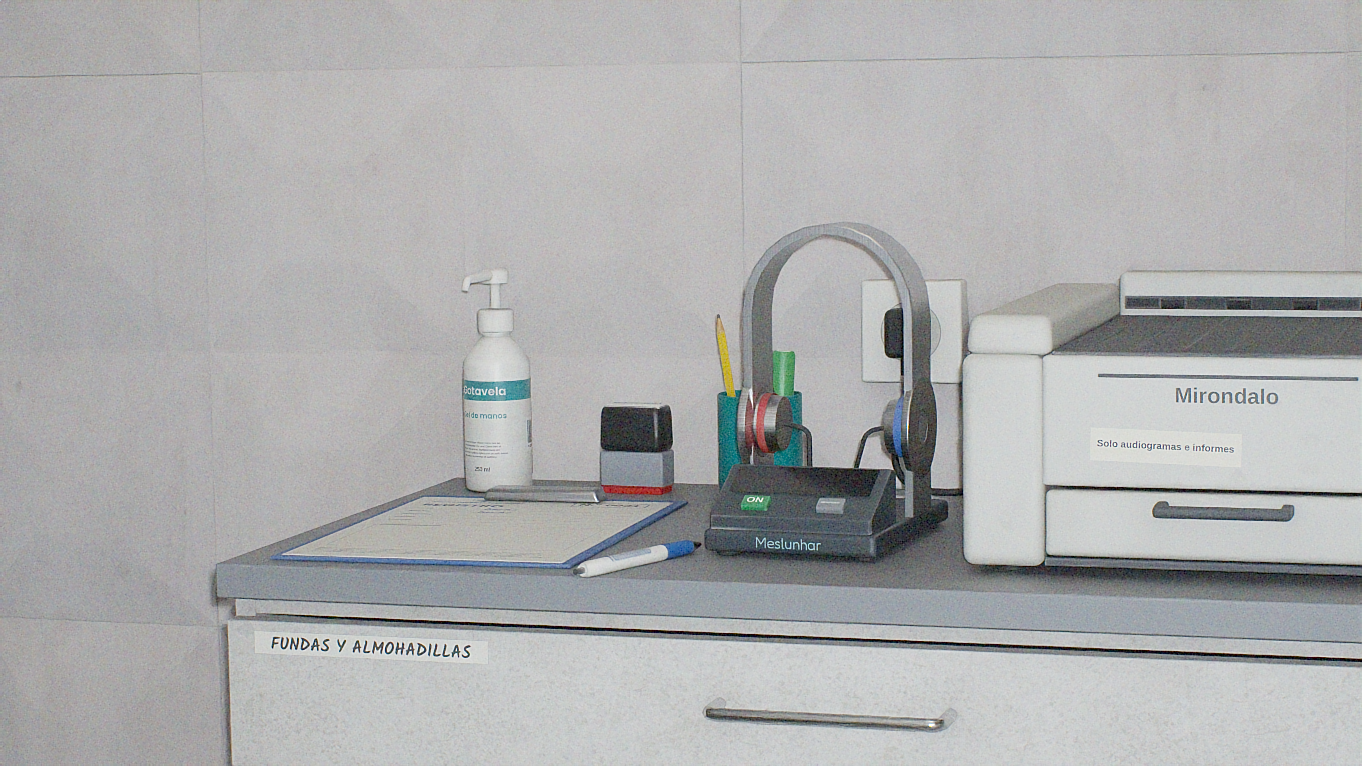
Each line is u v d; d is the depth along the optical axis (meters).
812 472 2.077
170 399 2.614
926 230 2.375
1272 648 1.885
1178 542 1.924
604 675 2.001
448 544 2.113
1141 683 1.893
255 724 2.083
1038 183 2.380
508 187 2.494
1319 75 2.300
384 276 2.527
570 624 2.025
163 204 2.596
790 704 1.964
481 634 2.025
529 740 2.022
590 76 2.479
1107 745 1.904
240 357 2.603
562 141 2.467
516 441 2.406
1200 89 2.324
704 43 2.444
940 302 2.366
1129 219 2.327
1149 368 1.922
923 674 1.935
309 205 2.533
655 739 1.995
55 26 2.605
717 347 2.471
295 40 2.548
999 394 1.953
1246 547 1.911
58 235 2.606
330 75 2.551
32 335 2.658
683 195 2.450
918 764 1.942
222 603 2.632
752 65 2.440
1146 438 1.927
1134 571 1.974
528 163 2.476
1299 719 1.865
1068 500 1.943
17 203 2.616
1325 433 1.893
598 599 1.984
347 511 2.551
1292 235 2.308
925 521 2.133
